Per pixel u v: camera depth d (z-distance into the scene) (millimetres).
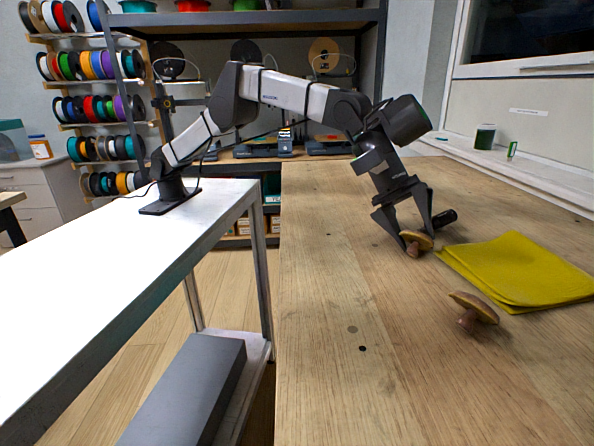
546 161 799
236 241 2201
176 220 720
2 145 2207
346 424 246
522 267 422
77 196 2487
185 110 2389
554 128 780
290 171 964
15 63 2192
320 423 247
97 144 2278
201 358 1066
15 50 2158
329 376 287
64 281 502
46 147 2224
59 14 1921
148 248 598
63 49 2172
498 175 834
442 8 1169
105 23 1604
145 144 2481
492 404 258
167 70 1938
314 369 294
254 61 1945
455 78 1246
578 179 676
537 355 301
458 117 1210
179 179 810
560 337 321
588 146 694
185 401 922
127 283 492
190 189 902
